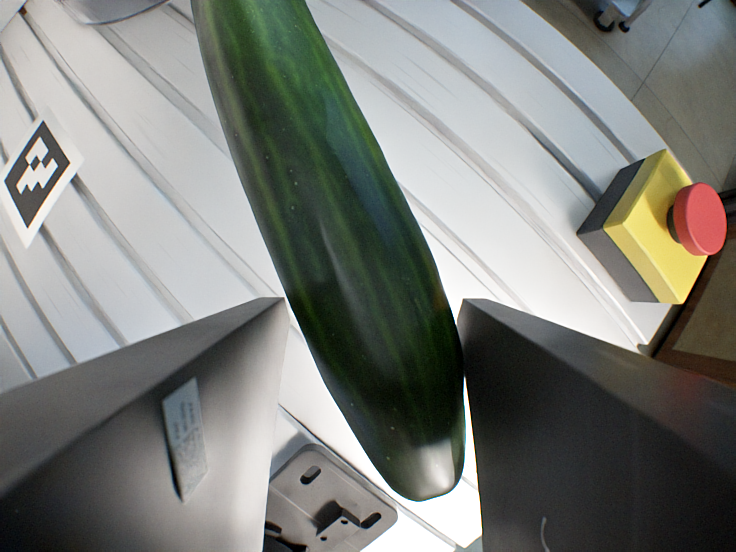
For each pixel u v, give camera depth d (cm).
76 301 22.3
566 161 23.1
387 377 7.8
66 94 22.9
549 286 22.3
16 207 22.6
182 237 22.4
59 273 22.4
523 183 22.5
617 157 22.6
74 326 22.2
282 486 20.0
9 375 22.1
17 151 22.8
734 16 117.1
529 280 22.3
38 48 23.2
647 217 17.0
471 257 23.2
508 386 6.1
